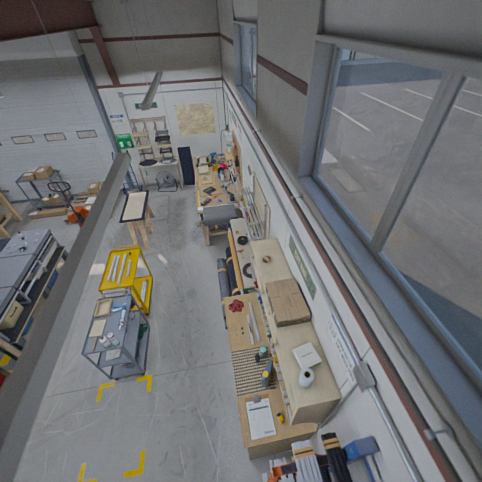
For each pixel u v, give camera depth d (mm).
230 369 3392
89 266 1184
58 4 3342
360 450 1177
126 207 4983
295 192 1881
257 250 2484
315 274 1627
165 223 5792
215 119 6187
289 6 1515
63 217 6083
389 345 1014
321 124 1519
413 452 952
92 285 4520
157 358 3529
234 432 2884
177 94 5688
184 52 5209
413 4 713
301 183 1698
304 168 1717
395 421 1037
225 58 4741
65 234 5605
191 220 5846
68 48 4544
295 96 1620
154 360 3510
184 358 3518
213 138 6489
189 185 7031
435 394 812
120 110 5702
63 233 5633
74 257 1165
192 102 5849
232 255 3902
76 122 5674
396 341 967
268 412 2260
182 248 5161
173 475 2631
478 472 698
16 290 3431
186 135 6321
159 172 6584
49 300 992
